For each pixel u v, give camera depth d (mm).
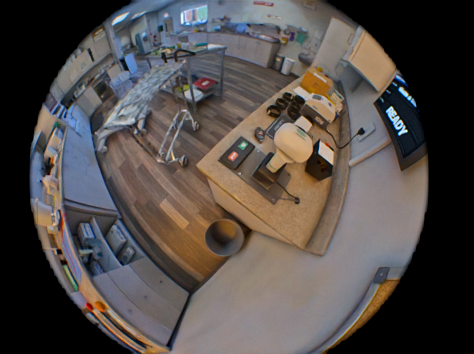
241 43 2039
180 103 1701
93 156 1115
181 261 1010
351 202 255
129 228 1048
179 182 1284
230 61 2478
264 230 584
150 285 577
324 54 783
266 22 1280
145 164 1321
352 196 263
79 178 589
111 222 892
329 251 225
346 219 240
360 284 62
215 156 405
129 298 303
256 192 375
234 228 1168
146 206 1162
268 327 137
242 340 120
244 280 483
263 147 431
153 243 1037
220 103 1733
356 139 355
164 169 1319
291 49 1771
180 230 1121
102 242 545
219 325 242
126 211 1108
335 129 535
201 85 1513
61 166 315
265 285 338
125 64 1374
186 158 1313
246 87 1962
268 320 166
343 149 426
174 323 334
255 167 395
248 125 460
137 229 1061
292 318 125
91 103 1412
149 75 623
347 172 330
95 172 983
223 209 1228
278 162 279
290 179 398
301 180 400
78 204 445
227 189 372
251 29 1715
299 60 1830
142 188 1222
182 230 1123
